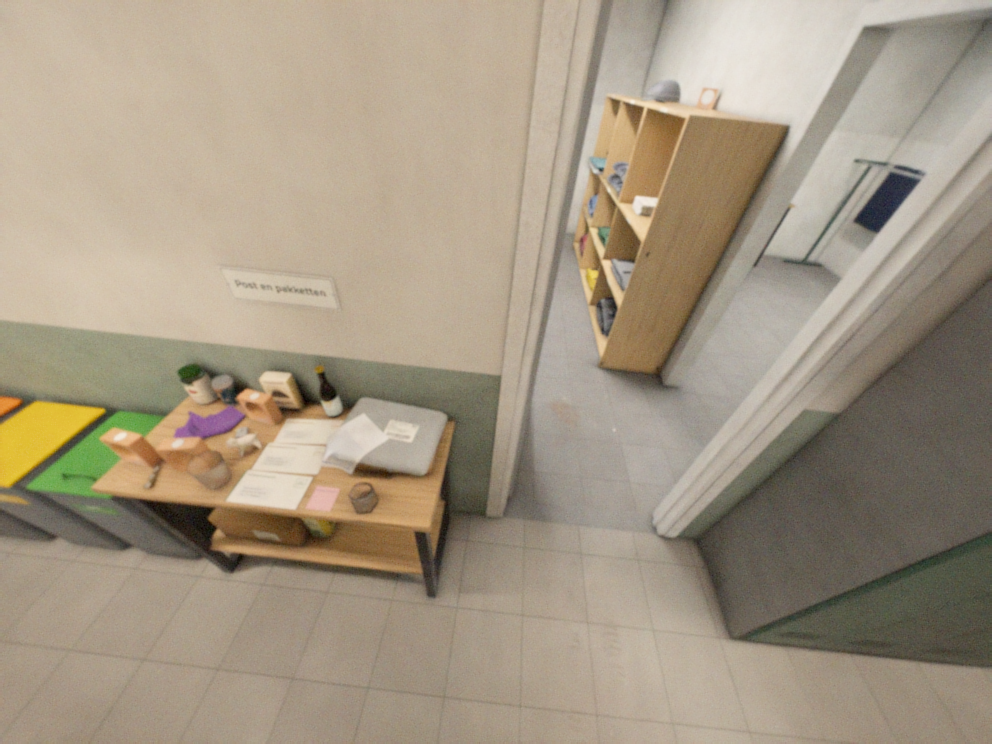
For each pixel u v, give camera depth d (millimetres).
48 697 1235
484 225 849
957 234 770
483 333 1067
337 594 1549
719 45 2535
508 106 689
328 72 675
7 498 1267
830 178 4614
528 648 1457
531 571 1685
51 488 1174
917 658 1460
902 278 851
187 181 834
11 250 1003
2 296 1122
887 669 1494
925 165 4000
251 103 719
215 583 1543
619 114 3175
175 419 1235
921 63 3818
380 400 1207
